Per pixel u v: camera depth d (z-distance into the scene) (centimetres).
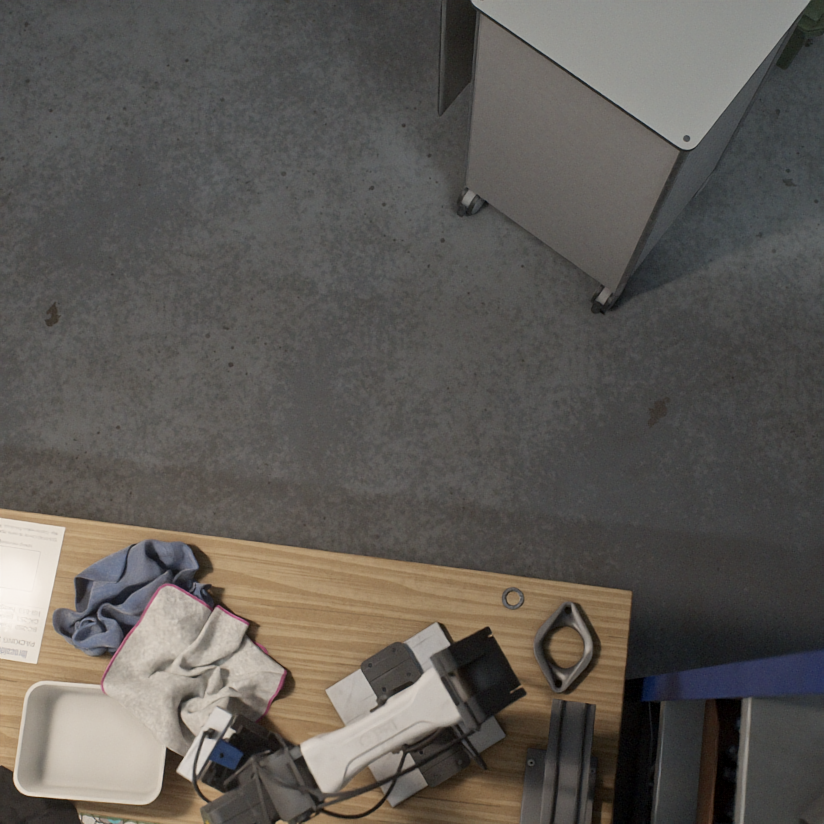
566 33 211.0
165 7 309.6
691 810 168.3
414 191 298.4
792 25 227.7
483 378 288.2
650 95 208.4
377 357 289.4
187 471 283.8
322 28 308.1
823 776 125.5
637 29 211.1
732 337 289.9
